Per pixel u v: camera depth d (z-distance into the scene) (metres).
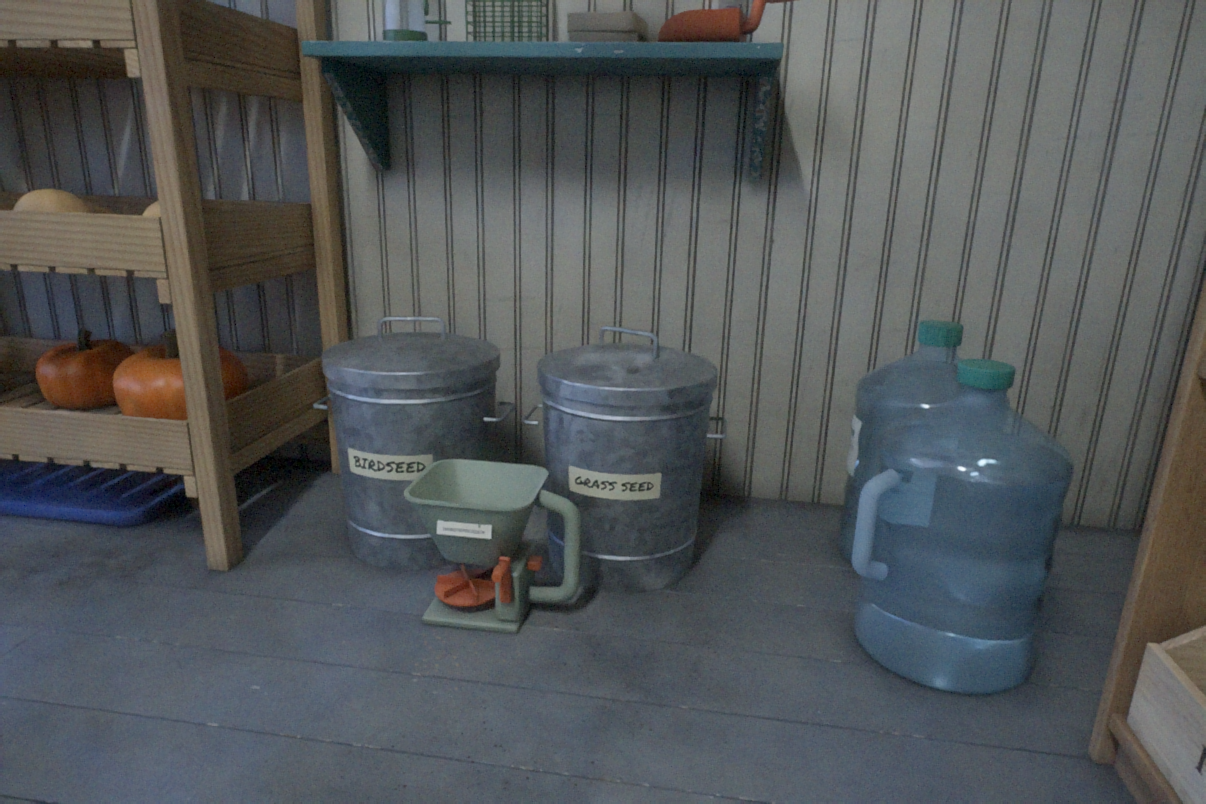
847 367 1.485
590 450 1.156
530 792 0.834
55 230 1.132
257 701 0.962
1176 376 1.399
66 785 0.828
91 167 1.611
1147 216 1.335
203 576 1.242
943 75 1.322
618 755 0.889
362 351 1.225
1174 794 0.759
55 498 1.438
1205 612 0.826
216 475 1.209
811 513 1.523
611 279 1.508
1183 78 1.269
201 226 1.133
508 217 1.505
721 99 1.386
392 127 1.491
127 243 1.119
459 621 1.119
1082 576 1.311
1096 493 1.479
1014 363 1.436
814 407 1.517
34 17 1.047
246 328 1.659
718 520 1.483
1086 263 1.370
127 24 1.030
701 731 0.930
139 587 1.206
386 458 1.209
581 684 1.008
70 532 1.373
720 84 1.380
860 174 1.386
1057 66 1.292
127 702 0.955
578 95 1.422
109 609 1.145
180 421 1.194
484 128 1.464
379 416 1.188
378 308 1.600
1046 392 1.441
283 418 1.457
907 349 1.459
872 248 1.418
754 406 1.535
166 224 1.101
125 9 1.025
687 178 1.433
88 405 1.467
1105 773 0.881
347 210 1.552
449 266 1.552
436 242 1.542
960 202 1.373
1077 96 1.300
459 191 1.506
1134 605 0.836
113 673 1.007
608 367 1.162
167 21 1.038
